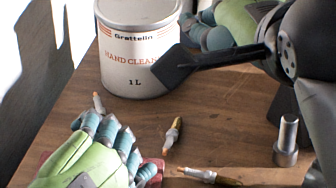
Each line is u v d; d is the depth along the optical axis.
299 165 0.868
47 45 1.018
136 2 0.914
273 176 0.855
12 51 0.906
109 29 0.897
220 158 0.879
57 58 1.065
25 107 0.981
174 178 0.855
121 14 0.894
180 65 0.456
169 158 0.880
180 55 0.463
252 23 0.555
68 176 0.650
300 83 0.444
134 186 0.727
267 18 0.506
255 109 0.944
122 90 0.953
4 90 0.905
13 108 0.942
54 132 0.917
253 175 0.857
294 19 0.440
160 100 0.959
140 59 0.913
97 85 0.985
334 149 0.432
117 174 0.679
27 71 0.965
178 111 0.943
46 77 1.037
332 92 0.430
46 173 0.647
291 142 0.845
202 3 1.547
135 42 0.895
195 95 0.966
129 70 0.926
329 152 0.436
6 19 0.872
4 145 0.935
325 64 0.430
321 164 0.450
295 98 0.853
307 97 0.441
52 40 1.033
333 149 0.433
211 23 0.644
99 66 1.016
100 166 0.666
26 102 0.982
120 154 0.688
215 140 0.902
